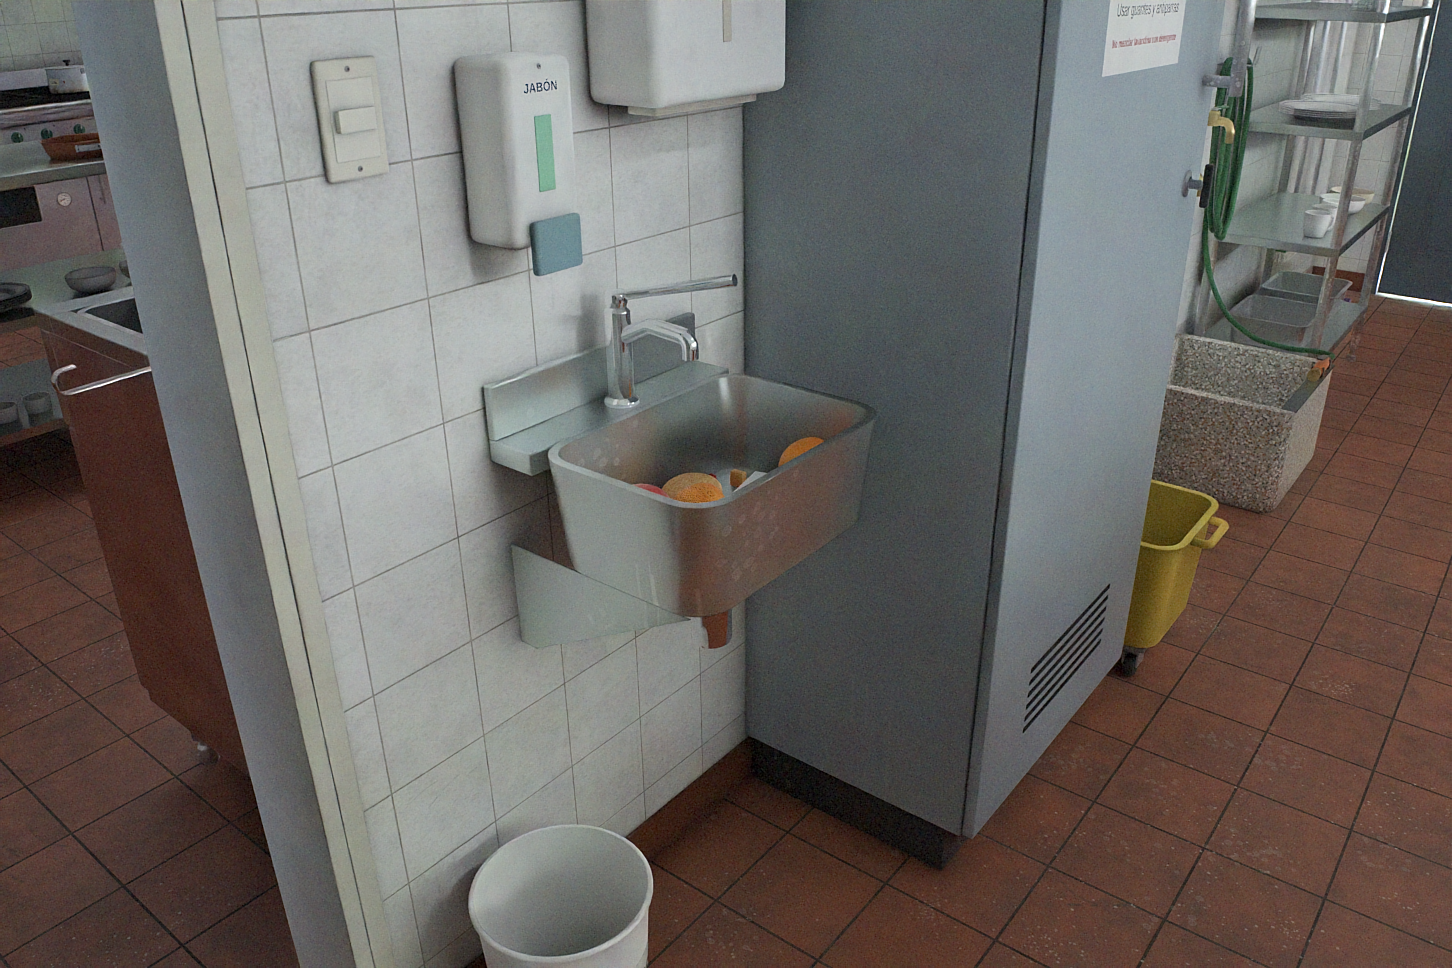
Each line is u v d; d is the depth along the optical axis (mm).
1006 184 1366
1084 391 1644
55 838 1923
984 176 1380
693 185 1532
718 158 1559
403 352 1220
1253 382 3425
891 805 1876
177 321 1079
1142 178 1612
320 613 1211
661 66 1258
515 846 1513
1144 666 2390
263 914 1772
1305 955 1678
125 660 2431
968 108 1362
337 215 1112
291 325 1103
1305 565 2781
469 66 1149
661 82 1265
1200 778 2058
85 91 5138
